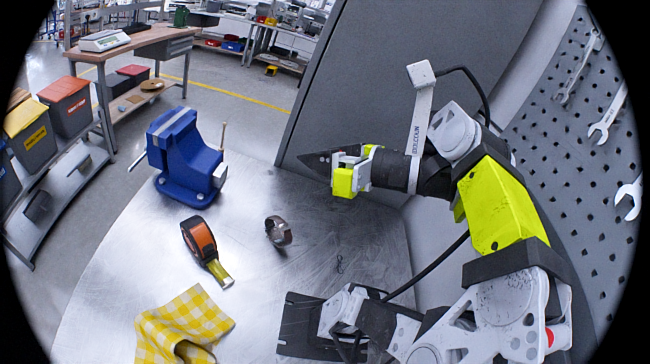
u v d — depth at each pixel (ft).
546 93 0.875
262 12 11.734
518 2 0.824
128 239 1.072
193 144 1.399
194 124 1.390
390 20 1.218
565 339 0.164
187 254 1.218
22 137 1.191
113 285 0.837
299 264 1.501
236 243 1.426
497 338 0.226
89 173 3.329
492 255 0.319
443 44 1.257
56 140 2.273
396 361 1.163
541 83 0.914
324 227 1.822
